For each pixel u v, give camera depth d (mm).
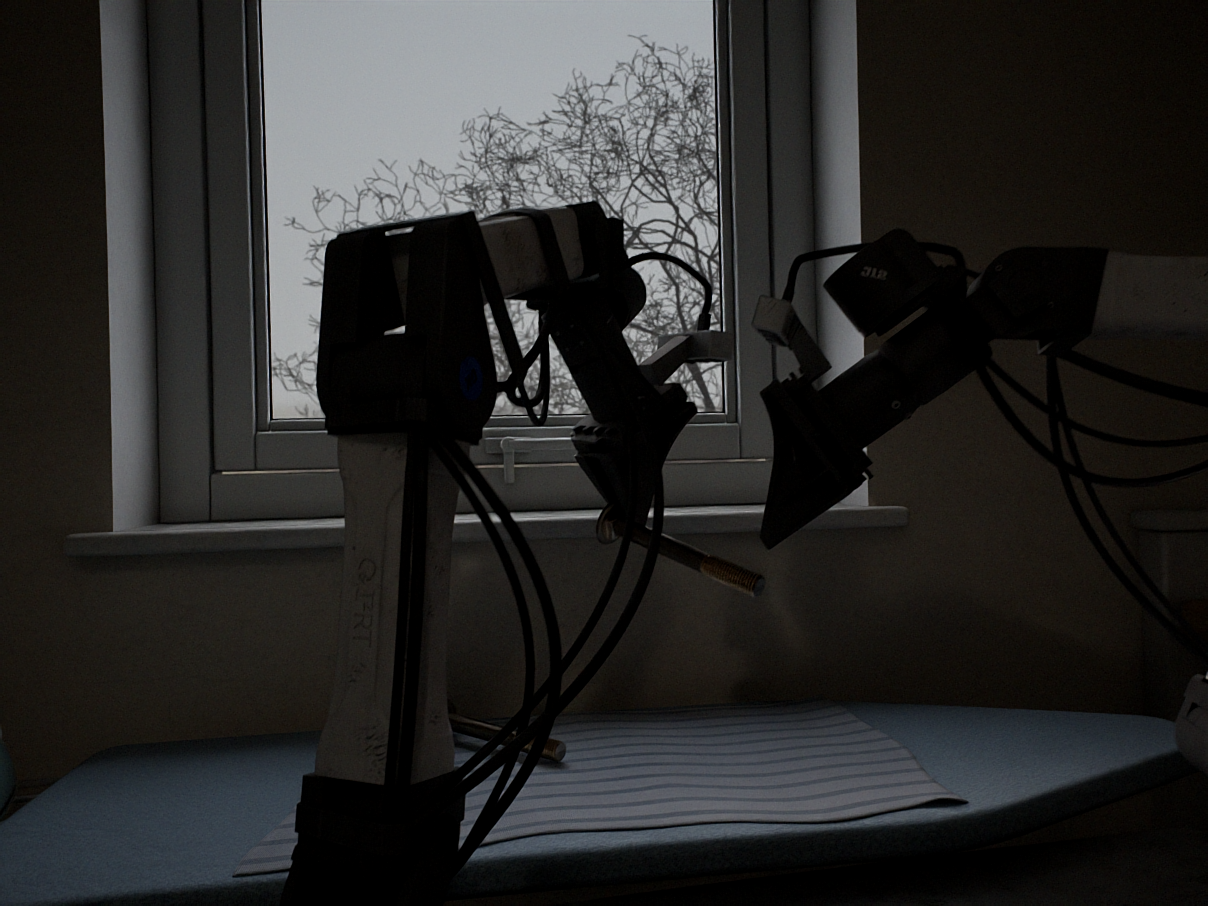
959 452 1176
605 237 736
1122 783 811
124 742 1024
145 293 1147
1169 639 1164
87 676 1019
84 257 1027
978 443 1180
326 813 493
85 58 1031
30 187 1020
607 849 668
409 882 480
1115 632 1203
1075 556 1197
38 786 917
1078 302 637
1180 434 1222
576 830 695
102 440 1026
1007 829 727
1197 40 1235
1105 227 1211
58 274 1023
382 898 493
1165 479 661
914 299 684
